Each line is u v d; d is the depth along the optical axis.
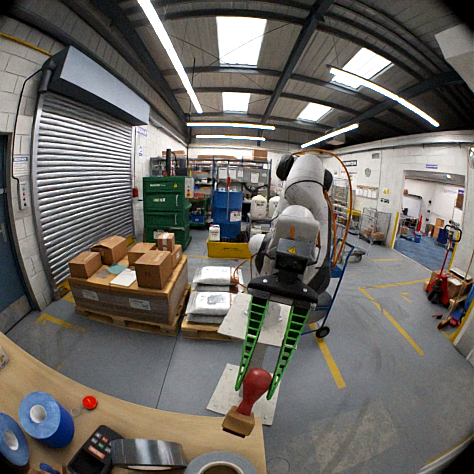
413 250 4.165
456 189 4.569
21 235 1.242
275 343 0.685
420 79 1.914
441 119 2.895
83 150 2.090
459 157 1.690
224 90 5.141
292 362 1.341
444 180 5.325
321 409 0.870
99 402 0.280
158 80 3.897
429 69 1.441
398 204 3.963
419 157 2.947
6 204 1.055
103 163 2.653
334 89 4.030
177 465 0.143
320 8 1.235
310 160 0.502
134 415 0.278
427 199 6.764
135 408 0.297
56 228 1.770
